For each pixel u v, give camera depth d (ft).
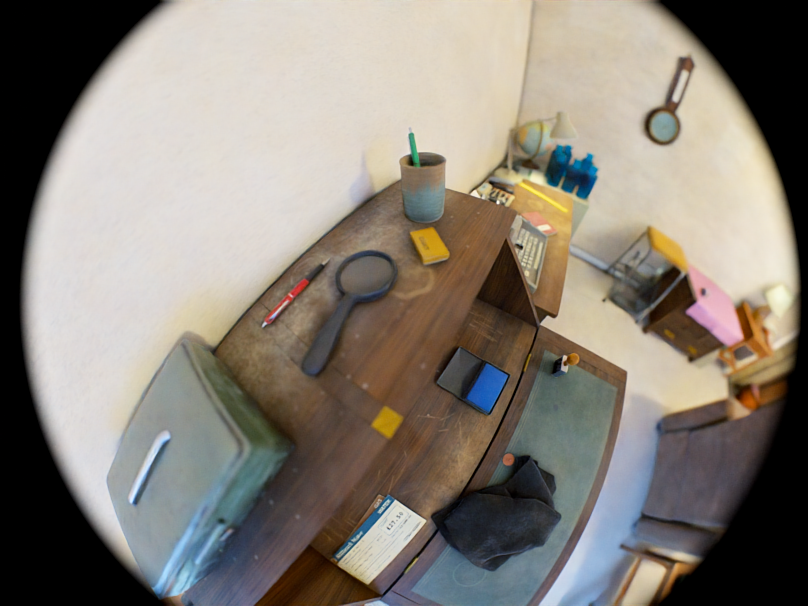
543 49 2.185
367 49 0.687
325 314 0.851
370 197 1.378
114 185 0.243
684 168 1.964
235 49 0.311
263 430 0.470
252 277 0.896
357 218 1.203
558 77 2.502
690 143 1.553
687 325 2.799
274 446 0.444
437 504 1.084
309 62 0.549
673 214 2.742
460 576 0.754
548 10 1.446
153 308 0.501
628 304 4.240
